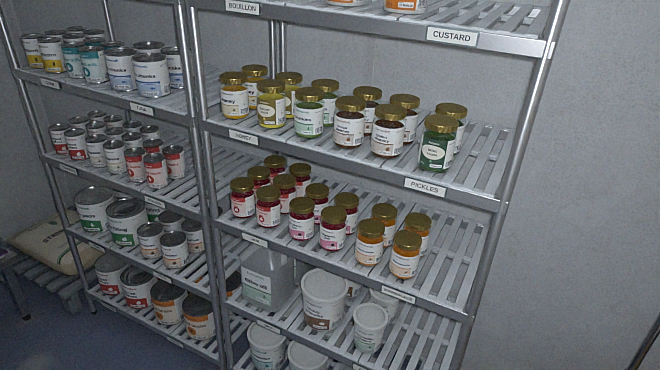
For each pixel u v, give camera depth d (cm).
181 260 175.6
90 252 229.9
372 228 122.8
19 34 228.2
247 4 102.7
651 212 127.5
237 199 140.1
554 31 77.3
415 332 154.7
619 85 117.6
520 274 156.0
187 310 188.3
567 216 139.3
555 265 148.4
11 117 235.8
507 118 134.7
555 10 75.8
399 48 140.7
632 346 148.3
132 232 184.3
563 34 118.4
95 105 227.1
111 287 211.0
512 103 132.1
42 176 259.9
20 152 244.9
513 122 134.4
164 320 197.8
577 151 129.6
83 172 169.2
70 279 224.6
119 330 216.7
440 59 136.3
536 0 117.9
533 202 142.4
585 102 123.0
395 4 92.0
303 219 132.3
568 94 124.1
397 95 114.8
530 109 84.6
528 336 165.9
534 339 165.2
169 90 142.1
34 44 155.8
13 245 237.2
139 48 146.1
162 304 192.7
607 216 133.7
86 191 195.8
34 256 230.5
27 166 250.5
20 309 214.1
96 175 166.0
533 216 144.5
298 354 171.0
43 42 150.3
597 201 133.1
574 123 126.7
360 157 109.3
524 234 148.7
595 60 117.6
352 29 94.2
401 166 159.2
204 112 126.1
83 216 190.0
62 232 235.8
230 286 201.9
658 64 111.7
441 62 136.5
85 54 143.2
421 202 161.9
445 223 161.1
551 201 139.6
